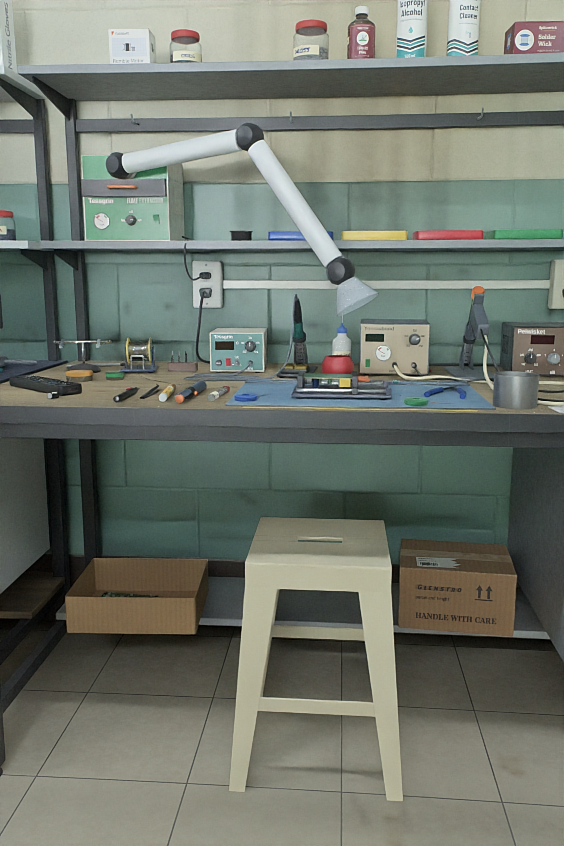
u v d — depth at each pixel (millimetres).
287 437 1308
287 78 1644
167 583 1960
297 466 2011
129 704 1735
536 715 1697
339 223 1881
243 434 1313
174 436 1324
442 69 1577
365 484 2005
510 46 1615
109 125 1855
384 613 1381
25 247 1751
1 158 1919
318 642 2025
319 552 1438
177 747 1579
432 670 1885
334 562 1388
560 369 1659
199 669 1887
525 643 2026
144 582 1961
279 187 1493
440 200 1852
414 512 2008
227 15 1811
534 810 1400
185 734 1623
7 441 1772
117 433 1332
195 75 1622
